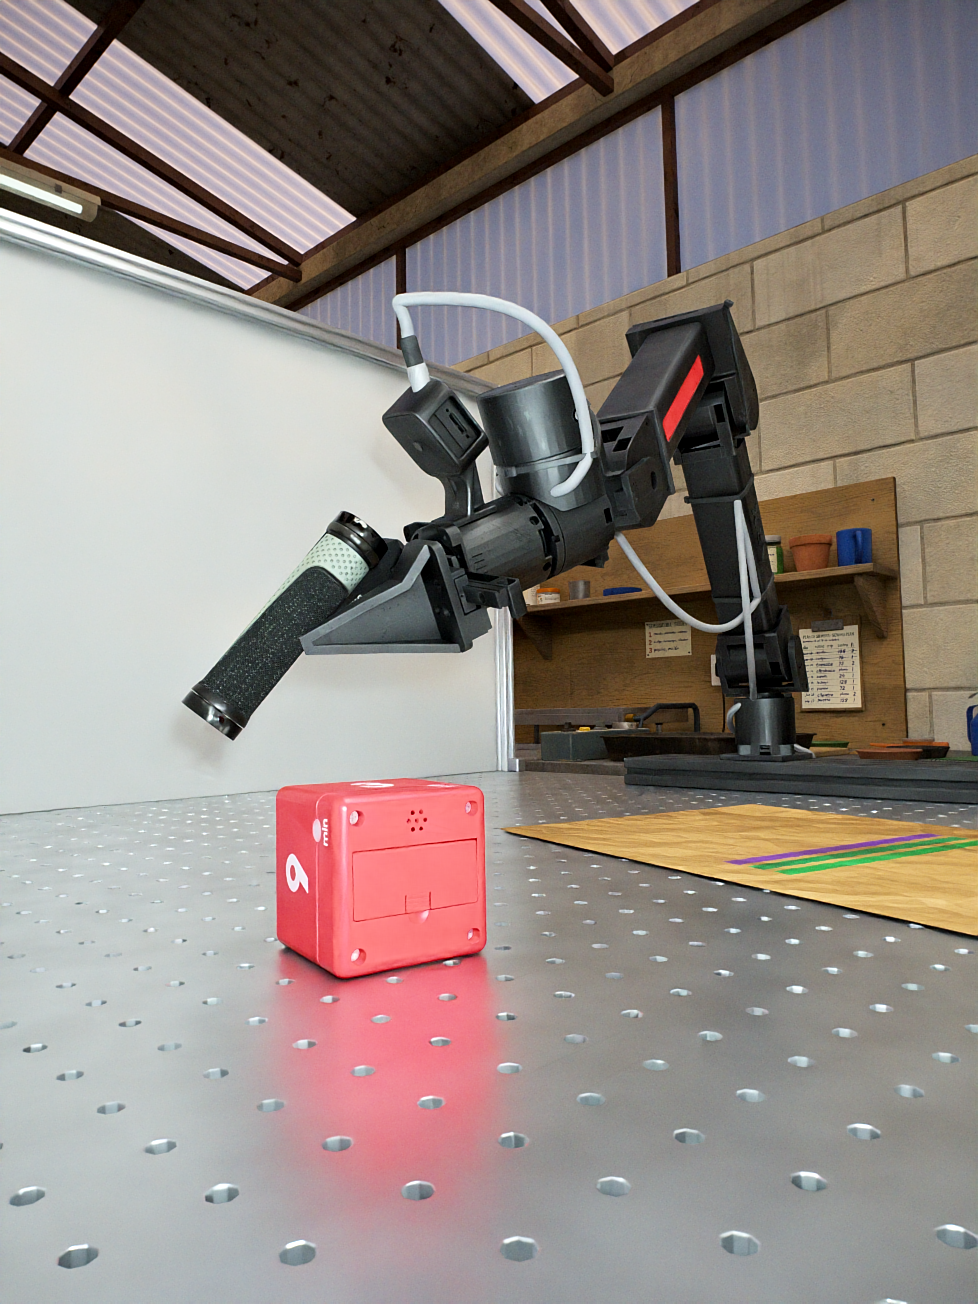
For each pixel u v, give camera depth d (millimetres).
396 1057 220
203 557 939
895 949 308
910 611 2080
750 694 871
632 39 2759
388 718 1106
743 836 572
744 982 275
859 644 2126
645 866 478
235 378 979
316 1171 166
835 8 2356
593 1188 158
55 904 407
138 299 904
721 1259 137
